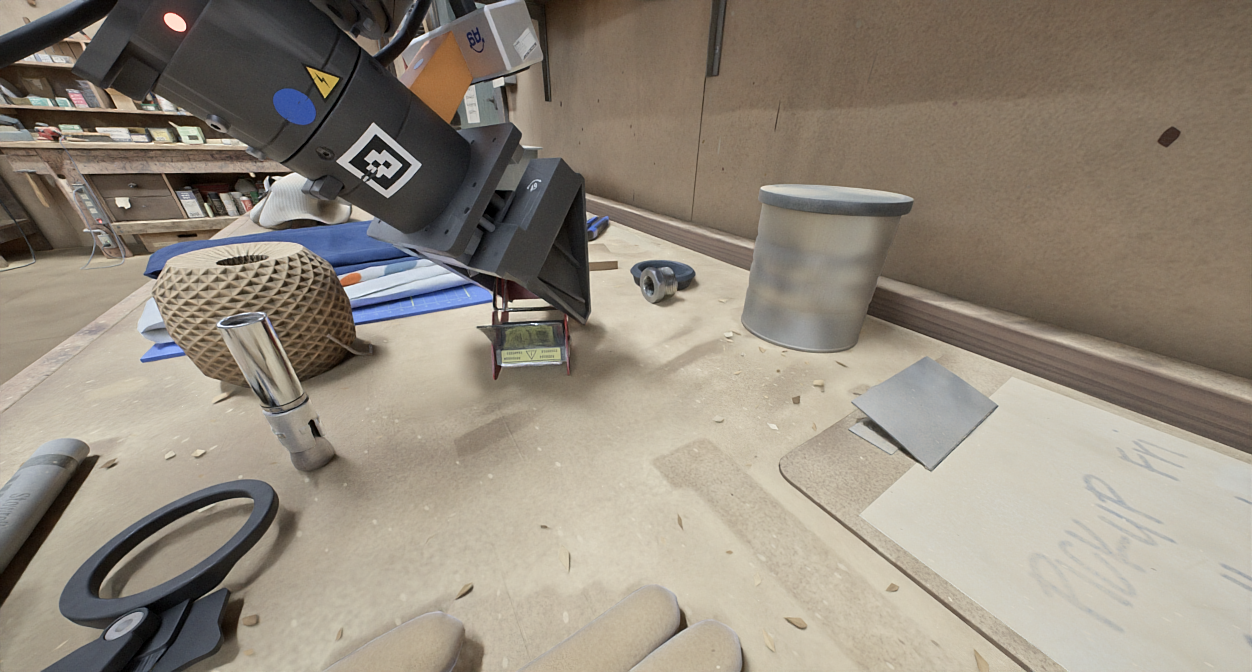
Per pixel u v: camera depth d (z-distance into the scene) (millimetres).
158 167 3054
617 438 211
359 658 104
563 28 831
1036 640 127
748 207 522
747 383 263
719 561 151
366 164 161
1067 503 177
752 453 204
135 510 163
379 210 181
